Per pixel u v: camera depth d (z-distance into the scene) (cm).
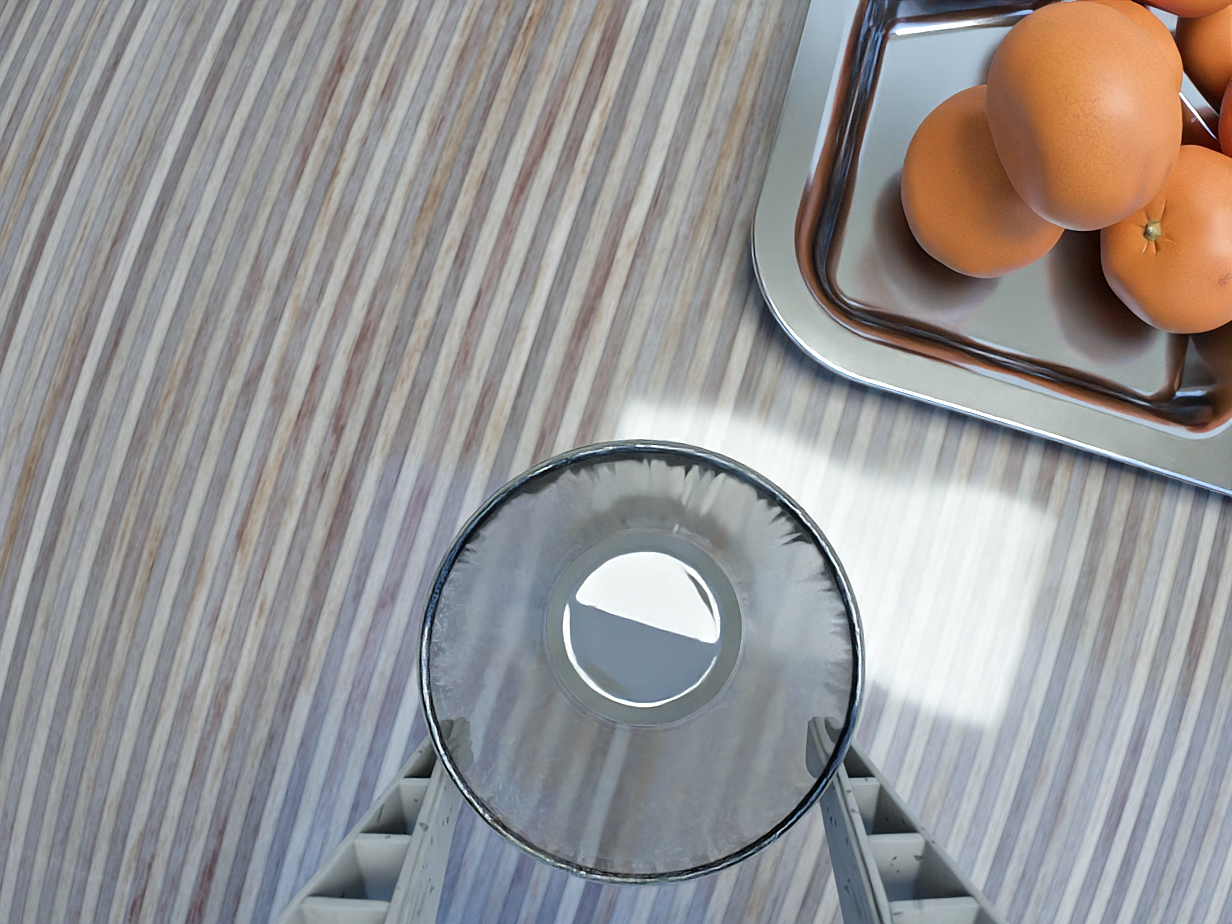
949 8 27.7
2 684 27.4
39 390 28.2
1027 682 26.3
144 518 27.7
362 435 27.7
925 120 25.0
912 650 26.6
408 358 27.8
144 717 27.1
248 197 28.5
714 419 27.3
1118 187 18.3
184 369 28.1
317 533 27.5
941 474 27.0
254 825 26.7
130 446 27.9
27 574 27.7
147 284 28.4
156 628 27.4
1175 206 23.0
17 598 27.6
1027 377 24.9
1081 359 27.1
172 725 27.1
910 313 27.4
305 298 28.1
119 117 28.9
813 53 25.8
